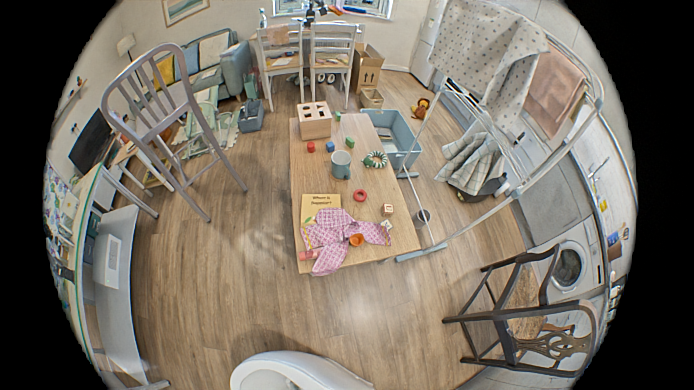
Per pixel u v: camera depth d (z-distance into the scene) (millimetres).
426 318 869
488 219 1228
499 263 843
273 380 488
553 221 773
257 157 1333
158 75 318
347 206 718
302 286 932
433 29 1530
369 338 811
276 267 967
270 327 798
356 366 724
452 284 972
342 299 914
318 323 839
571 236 566
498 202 1328
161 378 369
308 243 633
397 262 1034
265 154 1352
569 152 532
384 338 812
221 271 909
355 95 1863
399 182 1317
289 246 1034
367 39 1925
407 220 708
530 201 1033
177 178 1186
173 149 1344
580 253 429
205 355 622
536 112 247
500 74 236
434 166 1436
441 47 362
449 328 829
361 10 1510
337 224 648
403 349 777
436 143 1591
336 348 775
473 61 282
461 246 1103
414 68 2275
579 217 489
